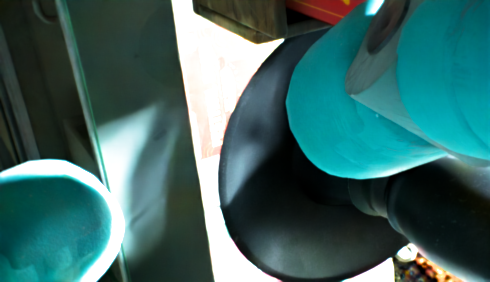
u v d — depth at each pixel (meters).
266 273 0.359
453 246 0.271
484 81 0.058
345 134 0.096
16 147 0.694
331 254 0.385
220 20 0.267
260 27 0.238
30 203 0.110
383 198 0.317
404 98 0.076
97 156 0.307
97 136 0.295
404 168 0.104
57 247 0.109
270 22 0.230
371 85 0.079
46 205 0.111
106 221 0.118
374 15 0.093
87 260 0.115
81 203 0.115
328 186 0.344
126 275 0.337
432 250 0.282
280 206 0.357
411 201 0.290
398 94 0.079
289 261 0.368
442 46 0.065
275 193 0.352
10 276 0.103
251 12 0.240
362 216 0.390
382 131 0.090
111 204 0.121
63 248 0.110
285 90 0.329
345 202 0.353
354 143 0.096
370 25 0.092
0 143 1.084
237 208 0.336
